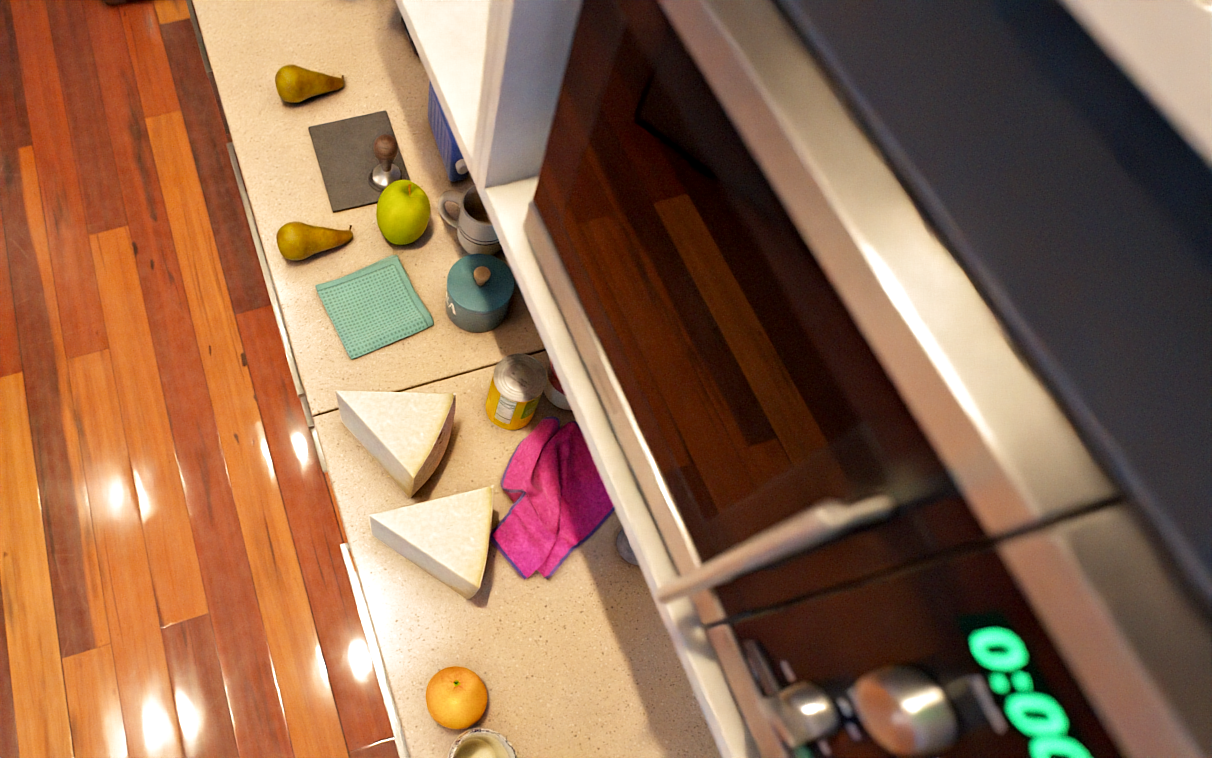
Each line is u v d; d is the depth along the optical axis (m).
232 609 1.847
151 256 2.240
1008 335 0.251
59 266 2.229
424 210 1.088
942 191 0.272
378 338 1.084
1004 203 0.270
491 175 0.626
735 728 0.477
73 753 1.728
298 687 1.777
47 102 2.471
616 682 0.916
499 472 1.019
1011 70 0.294
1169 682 0.209
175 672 1.793
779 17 0.307
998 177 0.274
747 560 0.333
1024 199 0.271
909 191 0.273
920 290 0.258
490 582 0.963
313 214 1.183
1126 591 0.219
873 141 0.282
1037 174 0.275
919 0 0.309
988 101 0.288
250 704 1.764
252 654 1.807
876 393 0.283
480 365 1.081
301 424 2.031
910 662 0.306
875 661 0.328
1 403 2.063
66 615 1.845
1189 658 0.212
